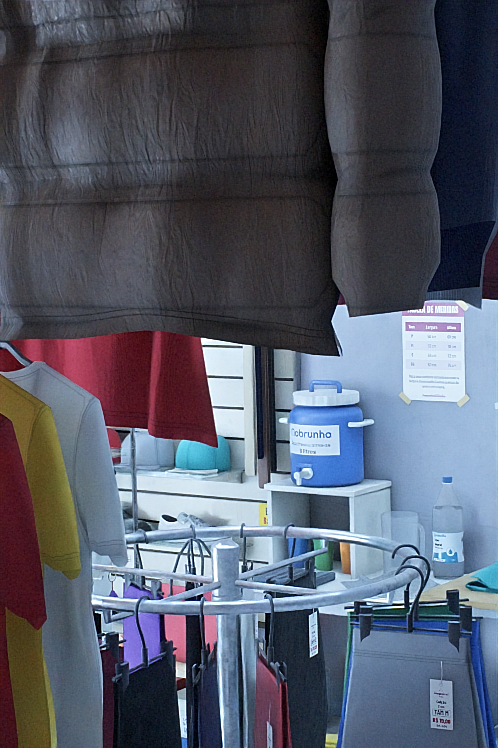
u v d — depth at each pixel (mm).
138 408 2575
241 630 3391
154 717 2855
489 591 4724
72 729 2422
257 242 1577
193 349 2543
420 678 3029
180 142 1593
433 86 1535
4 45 1714
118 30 1634
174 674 2924
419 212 1536
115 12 1627
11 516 2169
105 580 4041
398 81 1500
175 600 3015
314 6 1562
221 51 1584
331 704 5628
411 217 1529
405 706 3044
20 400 2281
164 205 1601
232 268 1588
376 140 1506
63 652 2433
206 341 5754
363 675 3074
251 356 5479
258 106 1566
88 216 1655
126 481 5995
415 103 1514
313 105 1557
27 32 1706
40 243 1688
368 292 1536
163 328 1630
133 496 4048
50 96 1674
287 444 5611
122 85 1616
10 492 2168
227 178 1595
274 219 1576
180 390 2552
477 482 5263
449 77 1712
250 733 3465
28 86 1686
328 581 5232
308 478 5314
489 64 1710
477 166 1728
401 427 5393
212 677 2851
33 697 2306
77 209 1662
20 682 2306
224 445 5635
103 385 2576
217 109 1577
